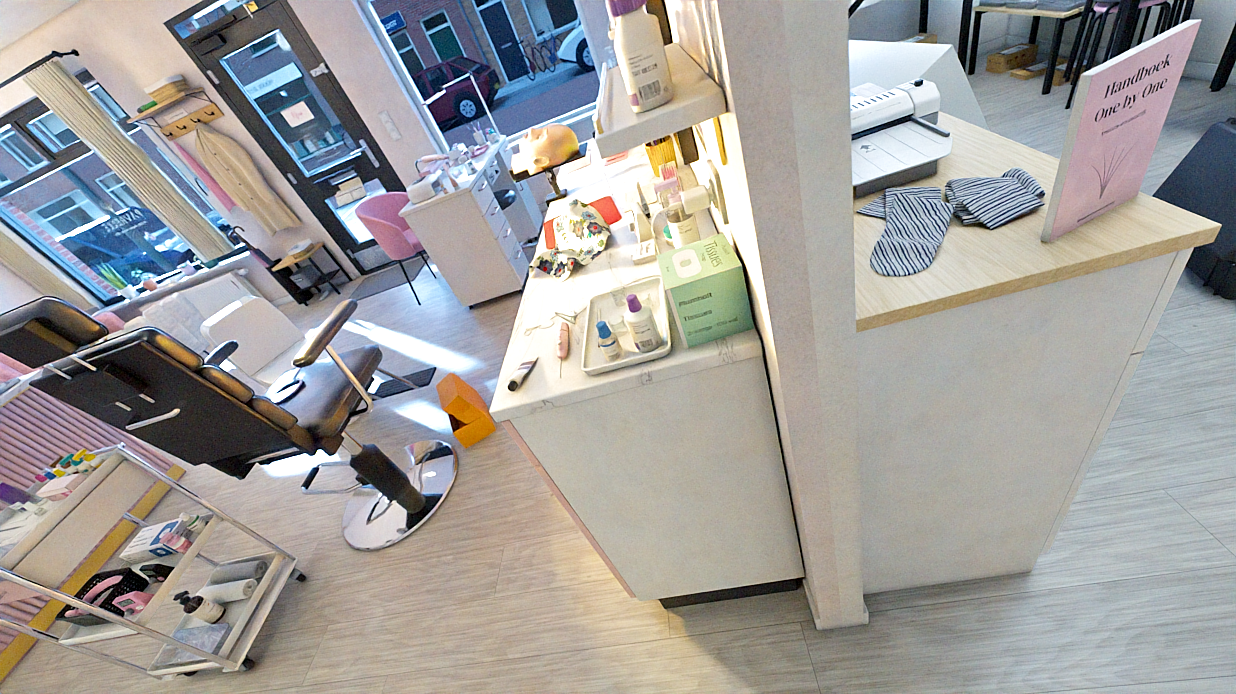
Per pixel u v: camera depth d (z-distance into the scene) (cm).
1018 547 104.8
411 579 173.1
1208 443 118.9
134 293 499.1
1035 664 99.7
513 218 377.1
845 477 77.2
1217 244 140.1
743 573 119.5
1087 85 51.5
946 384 73.2
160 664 161.5
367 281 465.5
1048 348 68.6
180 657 165.3
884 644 111.0
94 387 118.9
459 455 216.8
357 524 201.9
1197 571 101.9
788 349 60.0
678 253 75.6
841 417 68.1
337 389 165.3
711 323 72.9
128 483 146.0
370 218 322.5
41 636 142.0
